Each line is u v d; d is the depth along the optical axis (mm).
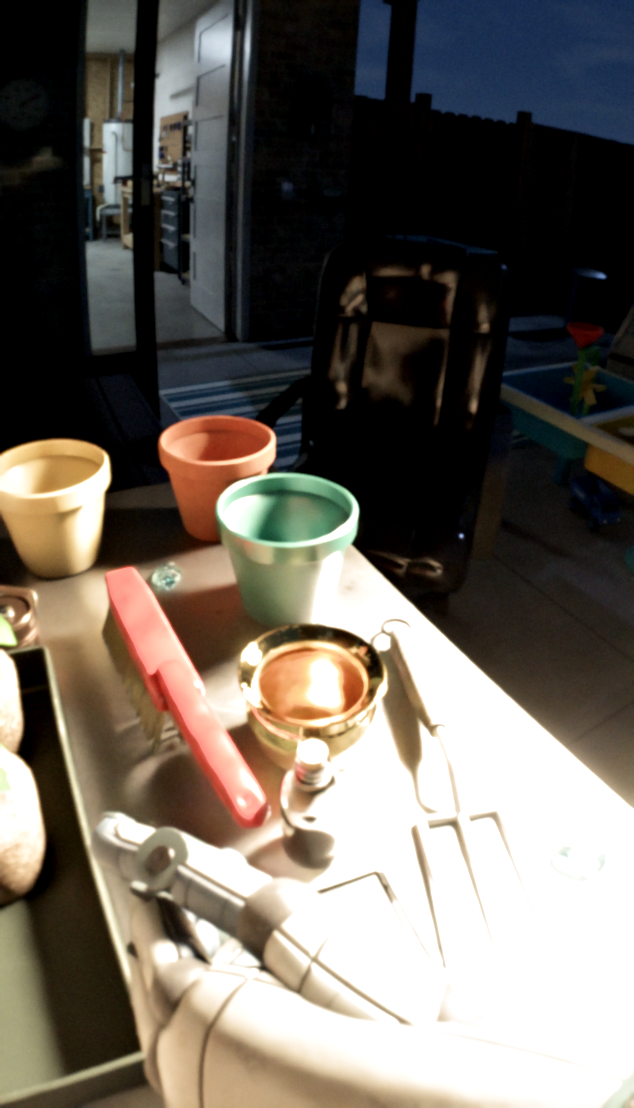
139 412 1741
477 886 329
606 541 2347
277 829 361
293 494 607
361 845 355
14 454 598
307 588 528
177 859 134
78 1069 200
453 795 381
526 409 2146
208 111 4506
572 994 261
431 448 1703
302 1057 85
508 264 5674
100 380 1959
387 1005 94
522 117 5219
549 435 2108
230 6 3889
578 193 5921
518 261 5790
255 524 594
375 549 1302
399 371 1684
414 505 1522
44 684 443
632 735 1456
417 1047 84
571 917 307
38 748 387
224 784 316
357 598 601
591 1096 71
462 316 1613
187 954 114
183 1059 90
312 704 464
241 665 406
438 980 101
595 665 1708
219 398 3454
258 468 644
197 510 647
